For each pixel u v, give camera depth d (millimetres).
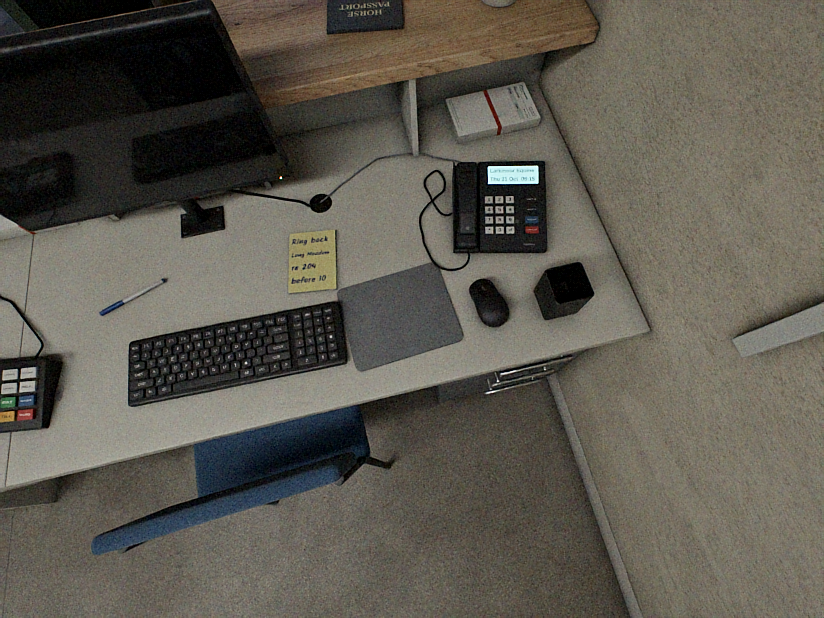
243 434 1037
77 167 668
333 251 902
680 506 868
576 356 1169
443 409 1505
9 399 785
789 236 503
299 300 871
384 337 832
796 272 504
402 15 777
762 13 474
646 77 679
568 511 1375
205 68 568
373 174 978
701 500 793
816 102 440
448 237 912
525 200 882
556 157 977
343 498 1413
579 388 1260
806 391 527
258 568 1348
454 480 1421
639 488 1028
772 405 583
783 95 472
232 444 1029
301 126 1017
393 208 943
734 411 657
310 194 964
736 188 560
